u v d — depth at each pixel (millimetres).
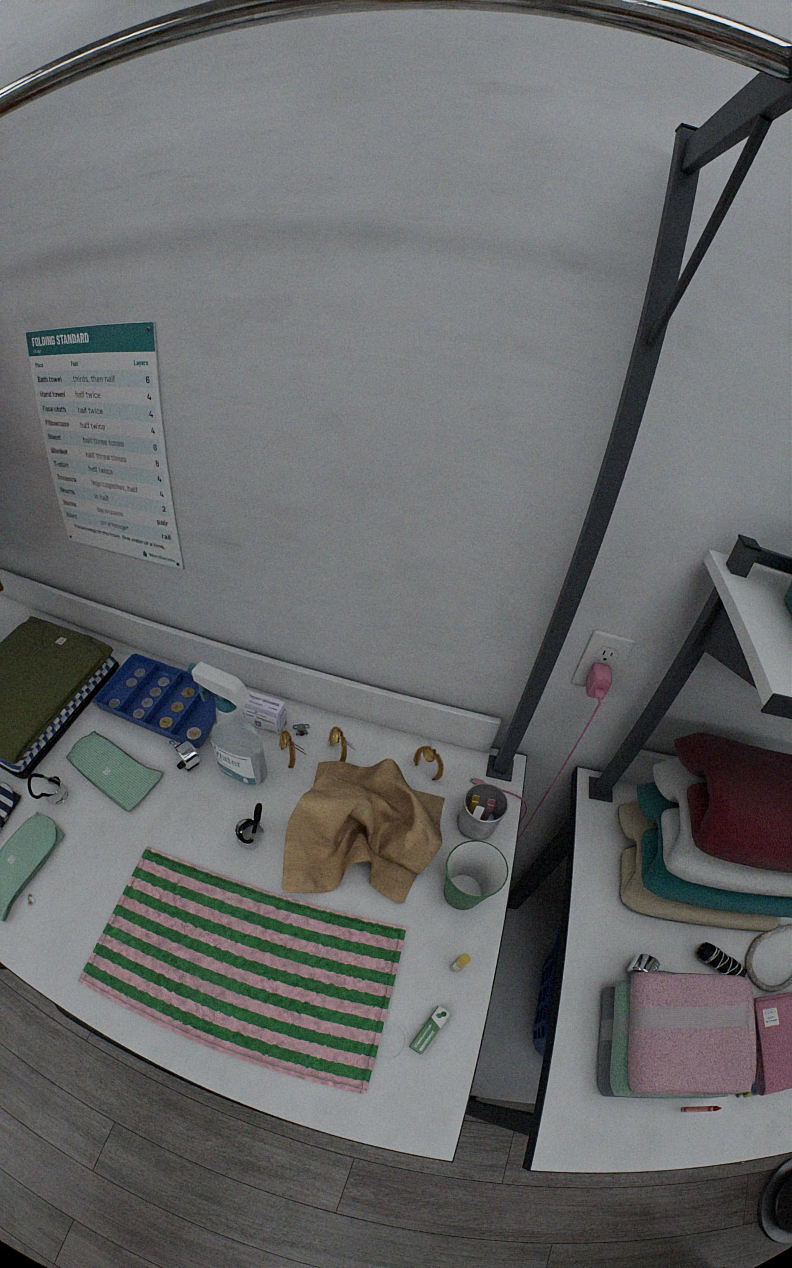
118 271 544
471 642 783
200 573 850
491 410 563
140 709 872
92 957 503
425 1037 488
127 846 658
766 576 534
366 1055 467
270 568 800
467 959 538
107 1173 581
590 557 569
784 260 353
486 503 638
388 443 623
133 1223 482
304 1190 667
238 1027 475
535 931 1139
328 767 817
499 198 412
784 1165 564
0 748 671
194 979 516
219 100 380
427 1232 589
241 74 355
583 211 398
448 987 555
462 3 129
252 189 452
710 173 327
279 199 457
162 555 844
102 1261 356
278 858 691
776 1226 399
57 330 614
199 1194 604
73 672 843
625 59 274
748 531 551
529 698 730
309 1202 640
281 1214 600
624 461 491
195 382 631
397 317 522
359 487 672
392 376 568
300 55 335
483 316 498
